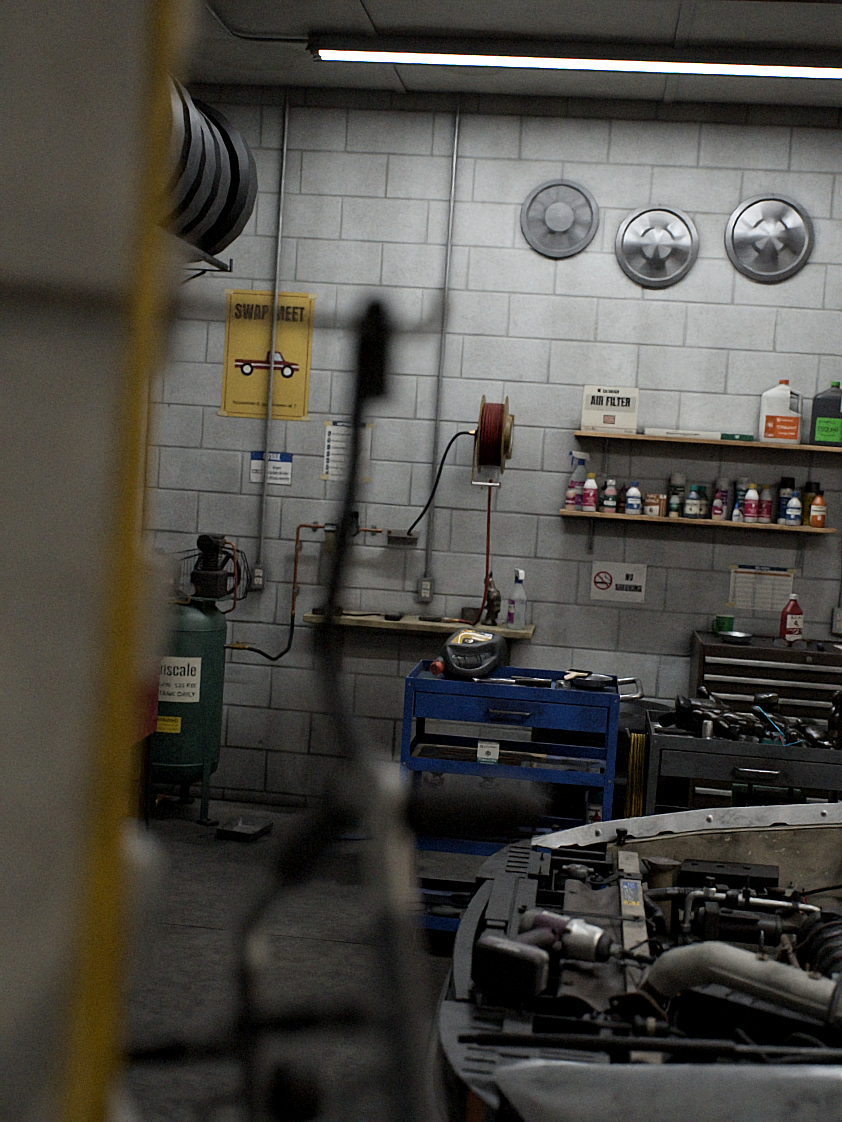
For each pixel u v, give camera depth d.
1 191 0.656
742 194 6.716
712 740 4.873
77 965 0.516
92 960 0.517
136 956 0.707
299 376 6.995
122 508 0.550
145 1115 3.796
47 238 0.665
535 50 5.903
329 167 6.921
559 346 6.850
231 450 7.058
